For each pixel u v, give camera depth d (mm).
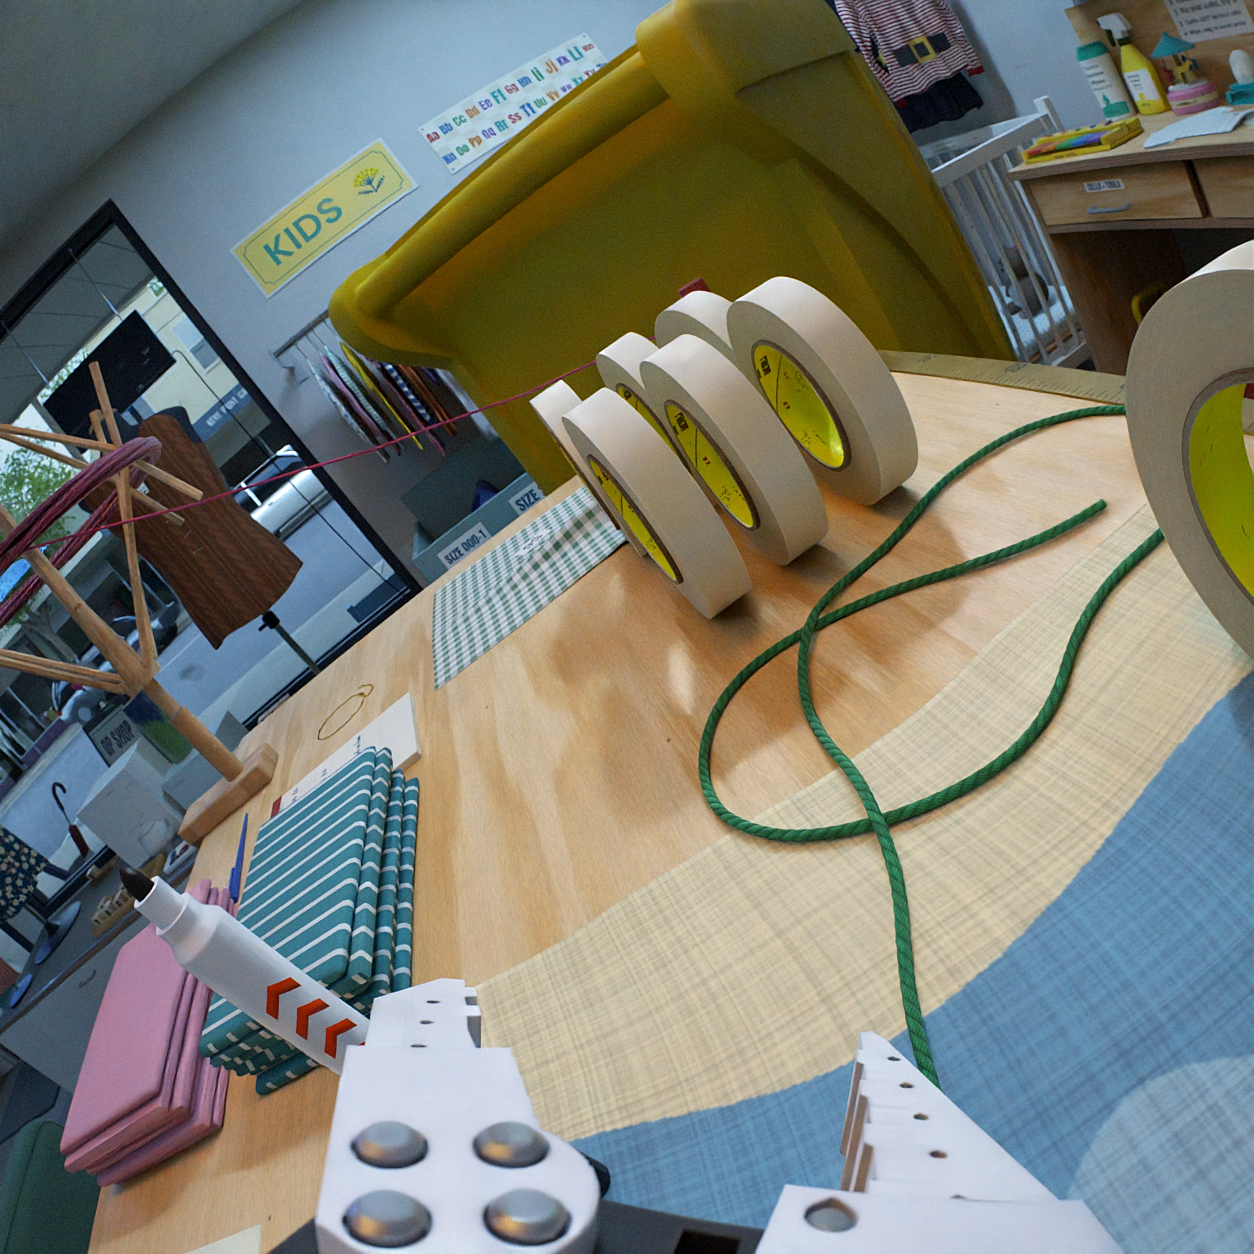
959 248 1149
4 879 2296
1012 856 203
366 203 2094
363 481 2463
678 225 957
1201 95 957
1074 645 239
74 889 2828
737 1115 194
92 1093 325
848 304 934
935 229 1109
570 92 859
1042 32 1307
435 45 1915
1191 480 169
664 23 633
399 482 2491
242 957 137
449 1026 104
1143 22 1009
